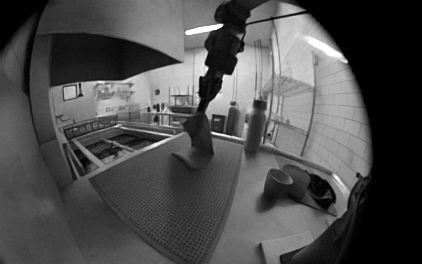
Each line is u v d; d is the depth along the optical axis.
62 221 0.117
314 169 0.268
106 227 0.149
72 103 1.354
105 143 0.810
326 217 0.080
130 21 0.185
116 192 0.223
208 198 0.210
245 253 0.106
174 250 0.124
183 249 0.125
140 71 0.667
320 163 0.326
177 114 1.829
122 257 0.110
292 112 0.824
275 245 0.093
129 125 0.907
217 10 0.095
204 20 1.170
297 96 0.647
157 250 0.124
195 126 0.316
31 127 0.111
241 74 2.299
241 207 0.184
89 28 0.118
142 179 0.266
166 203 0.202
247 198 0.202
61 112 1.244
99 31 0.145
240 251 0.111
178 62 0.499
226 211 0.178
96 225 0.149
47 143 0.169
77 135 0.722
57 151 0.196
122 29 0.188
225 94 2.865
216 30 0.149
